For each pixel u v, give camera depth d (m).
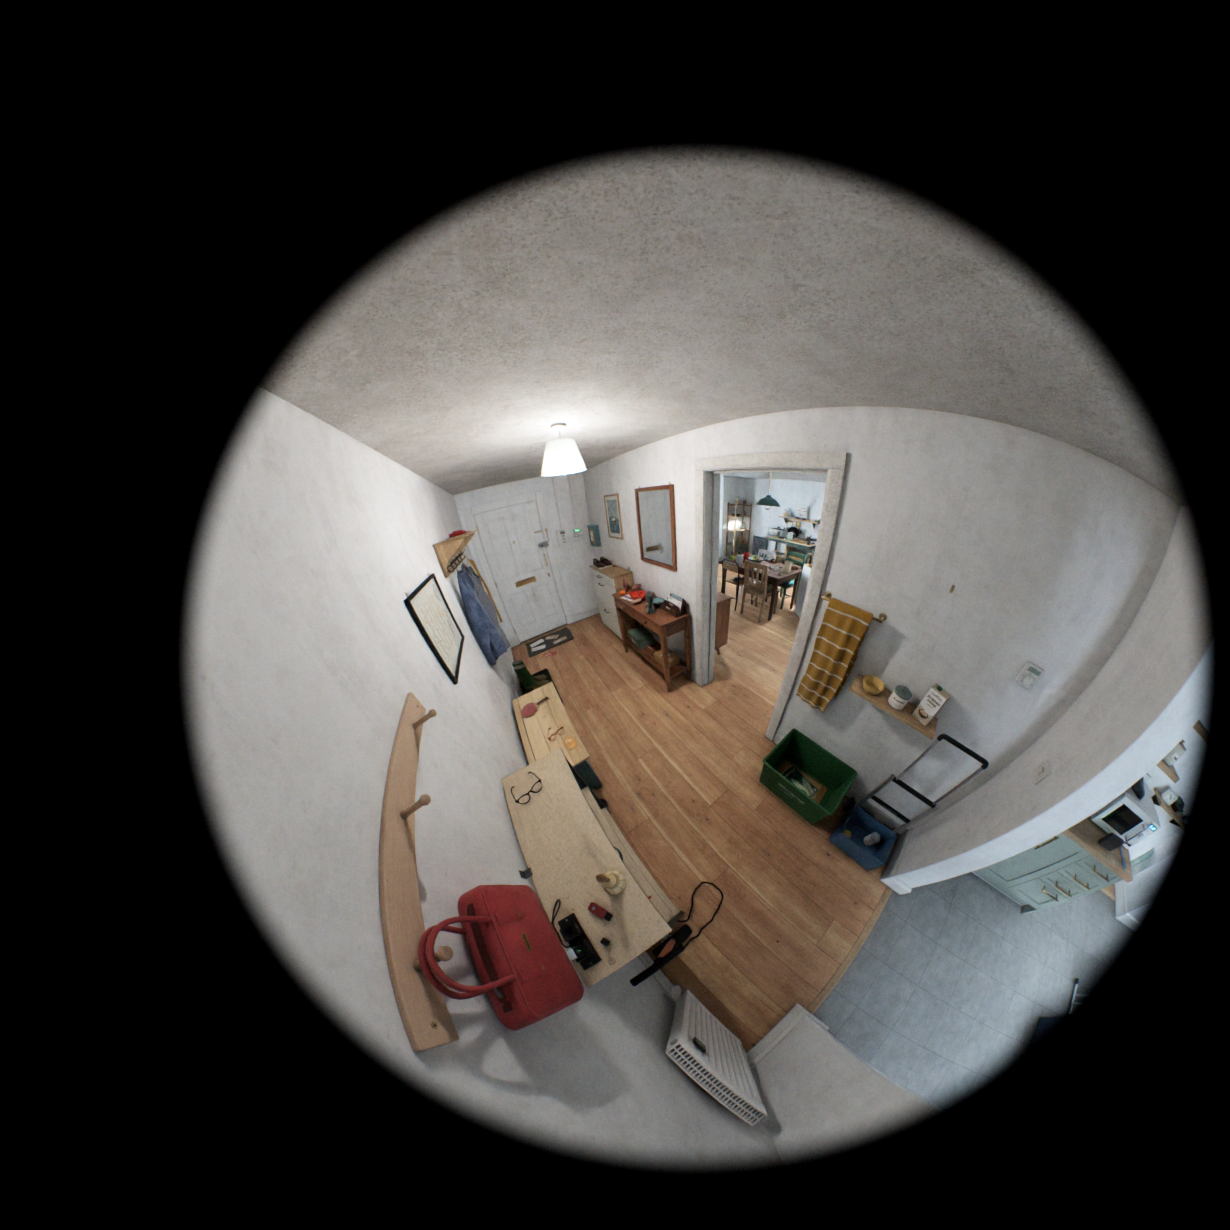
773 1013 0.530
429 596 0.819
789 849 1.306
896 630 0.960
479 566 2.463
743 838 1.392
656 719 2.241
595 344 0.343
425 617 0.730
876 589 0.966
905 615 0.901
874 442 0.670
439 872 0.266
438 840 0.323
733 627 3.612
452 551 1.106
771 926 0.935
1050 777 0.357
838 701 1.377
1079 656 0.328
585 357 0.393
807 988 0.616
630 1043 0.218
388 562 0.495
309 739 0.122
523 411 0.632
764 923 0.953
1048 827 0.291
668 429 1.255
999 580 0.535
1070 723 0.351
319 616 0.187
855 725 1.334
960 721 0.813
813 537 5.220
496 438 0.817
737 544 6.372
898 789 1.199
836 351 0.335
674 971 0.750
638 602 2.378
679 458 1.487
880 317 0.172
